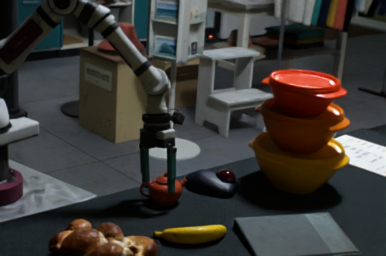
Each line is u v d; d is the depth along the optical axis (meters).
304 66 6.759
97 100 4.506
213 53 4.727
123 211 1.675
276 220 1.627
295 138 1.758
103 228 1.437
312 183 1.789
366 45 7.937
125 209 1.686
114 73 4.314
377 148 2.201
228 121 4.630
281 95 1.762
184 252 1.505
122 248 1.387
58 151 4.247
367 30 8.834
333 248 1.538
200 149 4.435
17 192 1.796
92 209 1.674
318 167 1.749
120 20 6.945
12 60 1.674
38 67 6.094
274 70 6.528
